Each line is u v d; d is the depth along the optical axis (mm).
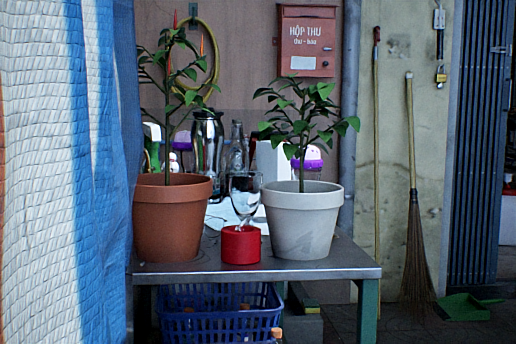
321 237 1143
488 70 3166
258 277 1083
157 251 1110
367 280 1115
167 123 1139
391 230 3002
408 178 2975
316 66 2729
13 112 251
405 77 2886
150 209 1086
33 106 263
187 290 2076
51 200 272
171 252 1112
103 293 315
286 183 1253
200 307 2082
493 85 3180
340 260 1151
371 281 1116
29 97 261
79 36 281
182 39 1070
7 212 236
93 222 301
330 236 1164
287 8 2677
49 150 271
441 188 3004
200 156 1638
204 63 1120
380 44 2865
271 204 1133
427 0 2863
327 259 1156
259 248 1130
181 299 2074
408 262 2787
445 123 2959
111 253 535
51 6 266
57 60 271
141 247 1123
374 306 1124
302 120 1165
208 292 2085
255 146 1843
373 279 1117
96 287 302
